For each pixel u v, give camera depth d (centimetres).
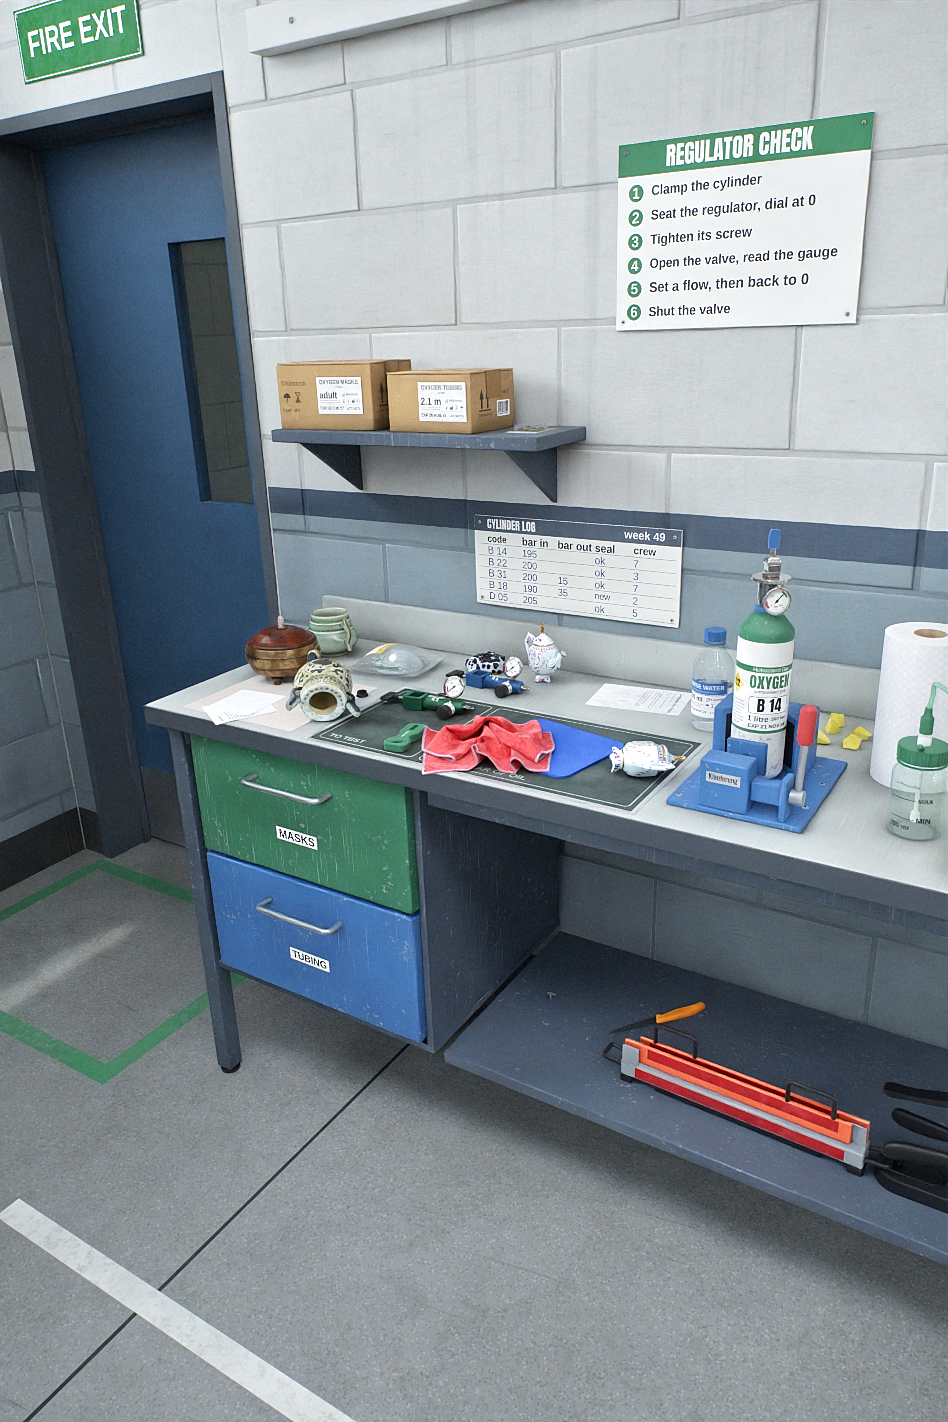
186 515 284.6
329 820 186.4
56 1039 246.3
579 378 193.4
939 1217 156.8
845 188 159.2
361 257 210.8
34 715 313.5
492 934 206.6
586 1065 191.6
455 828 187.4
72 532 299.0
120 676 320.4
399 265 206.6
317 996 204.5
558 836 161.1
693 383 182.1
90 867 325.8
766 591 148.4
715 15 162.3
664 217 175.2
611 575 201.9
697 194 171.2
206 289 343.6
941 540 168.2
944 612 171.4
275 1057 237.4
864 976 200.2
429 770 166.7
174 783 325.6
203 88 218.2
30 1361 169.0
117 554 305.8
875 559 174.7
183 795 209.3
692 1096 179.0
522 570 212.6
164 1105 224.0
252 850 201.2
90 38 230.6
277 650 205.4
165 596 300.0
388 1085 227.3
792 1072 187.8
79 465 297.4
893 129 154.0
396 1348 168.8
